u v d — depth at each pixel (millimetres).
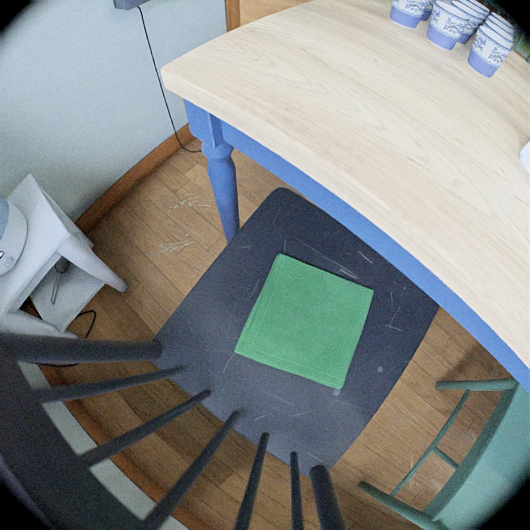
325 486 356
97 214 1083
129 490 642
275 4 1866
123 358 383
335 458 450
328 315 544
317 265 580
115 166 1020
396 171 306
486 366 919
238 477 801
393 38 430
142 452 818
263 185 1179
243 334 531
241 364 513
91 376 904
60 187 855
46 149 713
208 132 470
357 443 843
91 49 604
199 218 1125
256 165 1215
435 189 300
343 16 454
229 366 512
